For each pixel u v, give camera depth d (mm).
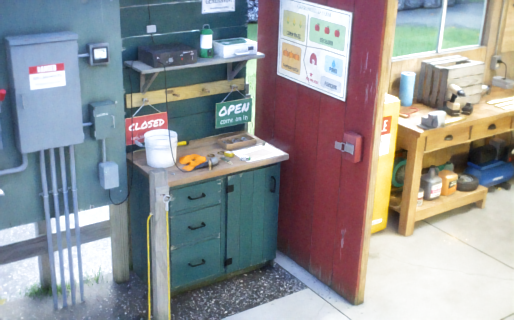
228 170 4435
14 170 4024
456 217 5922
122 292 4717
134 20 4315
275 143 5046
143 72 4179
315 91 4541
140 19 4335
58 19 3930
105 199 4494
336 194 4565
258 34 4959
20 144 3935
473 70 5715
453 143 5516
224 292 4747
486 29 6311
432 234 5623
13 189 4117
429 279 4985
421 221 5831
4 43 3801
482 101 5968
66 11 3941
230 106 4862
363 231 4428
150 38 4417
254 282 4885
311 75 4524
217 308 4579
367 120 4177
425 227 5733
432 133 5262
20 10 3796
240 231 4709
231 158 4583
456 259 5262
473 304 4707
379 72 4031
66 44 3884
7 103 3926
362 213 4382
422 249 5388
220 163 4498
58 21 3934
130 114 4518
